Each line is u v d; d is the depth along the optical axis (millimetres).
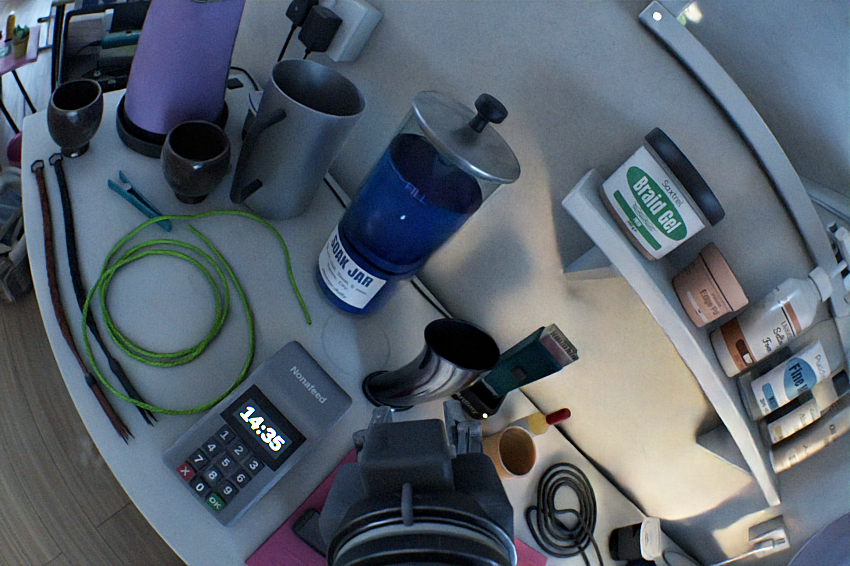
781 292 221
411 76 409
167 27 225
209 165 290
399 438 117
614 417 440
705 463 384
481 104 254
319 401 259
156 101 276
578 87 324
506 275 447
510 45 339
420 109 246
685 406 379
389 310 432
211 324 278
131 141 289
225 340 280
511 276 444
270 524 201
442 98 286
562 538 338
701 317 250
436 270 499
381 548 71
